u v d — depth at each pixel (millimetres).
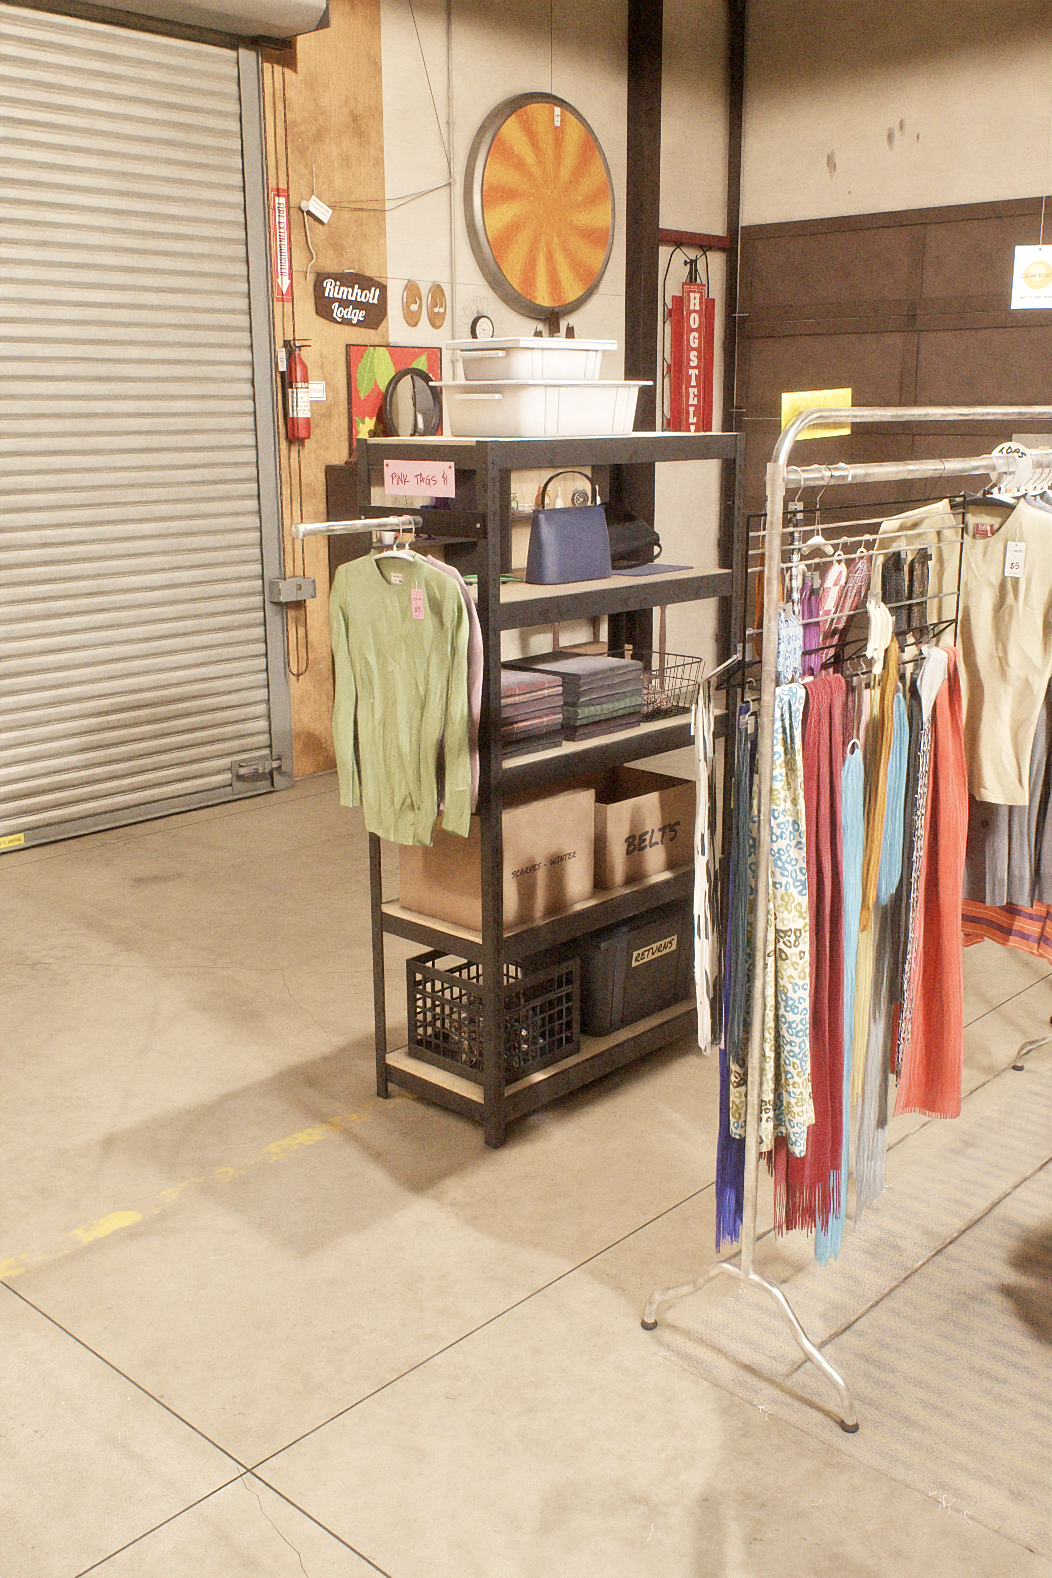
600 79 8345
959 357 8544
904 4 8438
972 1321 3089
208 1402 2851
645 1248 3364
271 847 6440
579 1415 2809
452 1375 2927
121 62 6208
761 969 2706
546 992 4267
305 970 5033
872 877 2991
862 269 8850
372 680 3669
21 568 6256
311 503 7365
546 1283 3232
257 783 7322
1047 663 3012
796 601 2653
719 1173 2892
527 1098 3887
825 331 9075
